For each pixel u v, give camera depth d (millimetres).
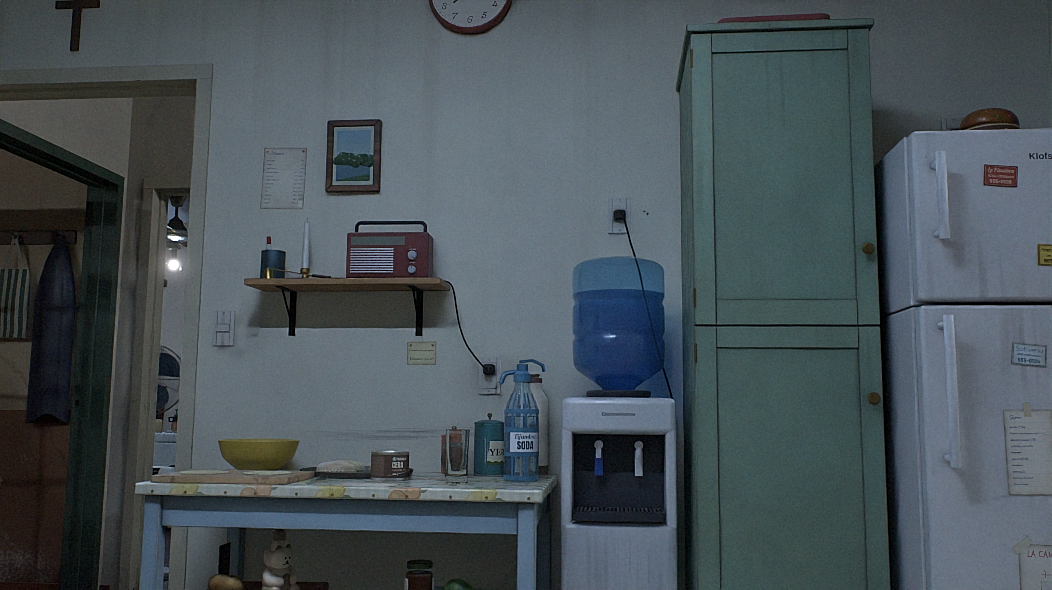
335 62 3093
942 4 2906
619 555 2438
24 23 3232
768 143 2431
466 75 3039
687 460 2650
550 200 2957
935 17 2903
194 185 3081
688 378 2602
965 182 2168
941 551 2071
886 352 2414
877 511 2281
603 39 3006
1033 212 2144
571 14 3029
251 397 2977
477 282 2948
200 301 3035
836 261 2374
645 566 2427
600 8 3021
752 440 2339
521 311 2921
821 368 2344
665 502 2478
